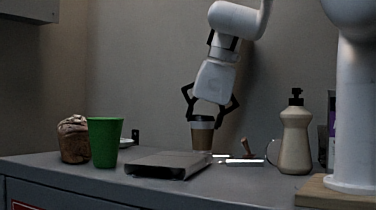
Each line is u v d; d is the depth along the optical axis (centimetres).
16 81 113.9
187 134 114.0
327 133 75.1
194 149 100.3
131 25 125.9
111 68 130.8
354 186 51.8
